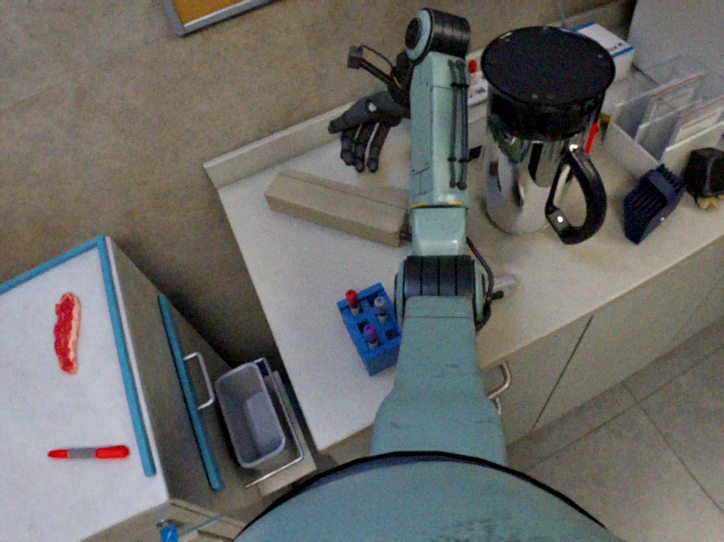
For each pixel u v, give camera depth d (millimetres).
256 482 921
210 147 892
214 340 1337
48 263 791
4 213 798
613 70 541
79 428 634
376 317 691
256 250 850
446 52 629
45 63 661
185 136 854
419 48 627
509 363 794
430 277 541
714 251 870
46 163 772
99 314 734
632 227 744
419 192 623
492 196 707
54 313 746
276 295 793
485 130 643
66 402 657
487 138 640
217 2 700
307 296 784
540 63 562
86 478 594
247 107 864
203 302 1201
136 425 615
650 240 758
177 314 1036
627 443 1413
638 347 1175
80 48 669
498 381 845
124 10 660
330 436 657
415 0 848
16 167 751
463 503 108
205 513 683
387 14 846
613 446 1416
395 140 957
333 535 103
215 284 1171
